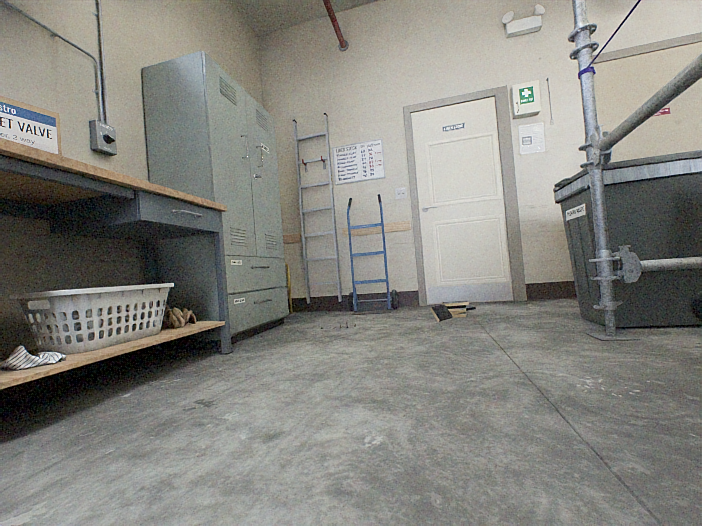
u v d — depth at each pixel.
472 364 1.240
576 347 1.354
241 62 3.254
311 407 0.958
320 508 0.541
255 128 2.443
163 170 1.980
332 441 0.754
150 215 1.321
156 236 1.712
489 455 0.651
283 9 3.324
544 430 0.728
